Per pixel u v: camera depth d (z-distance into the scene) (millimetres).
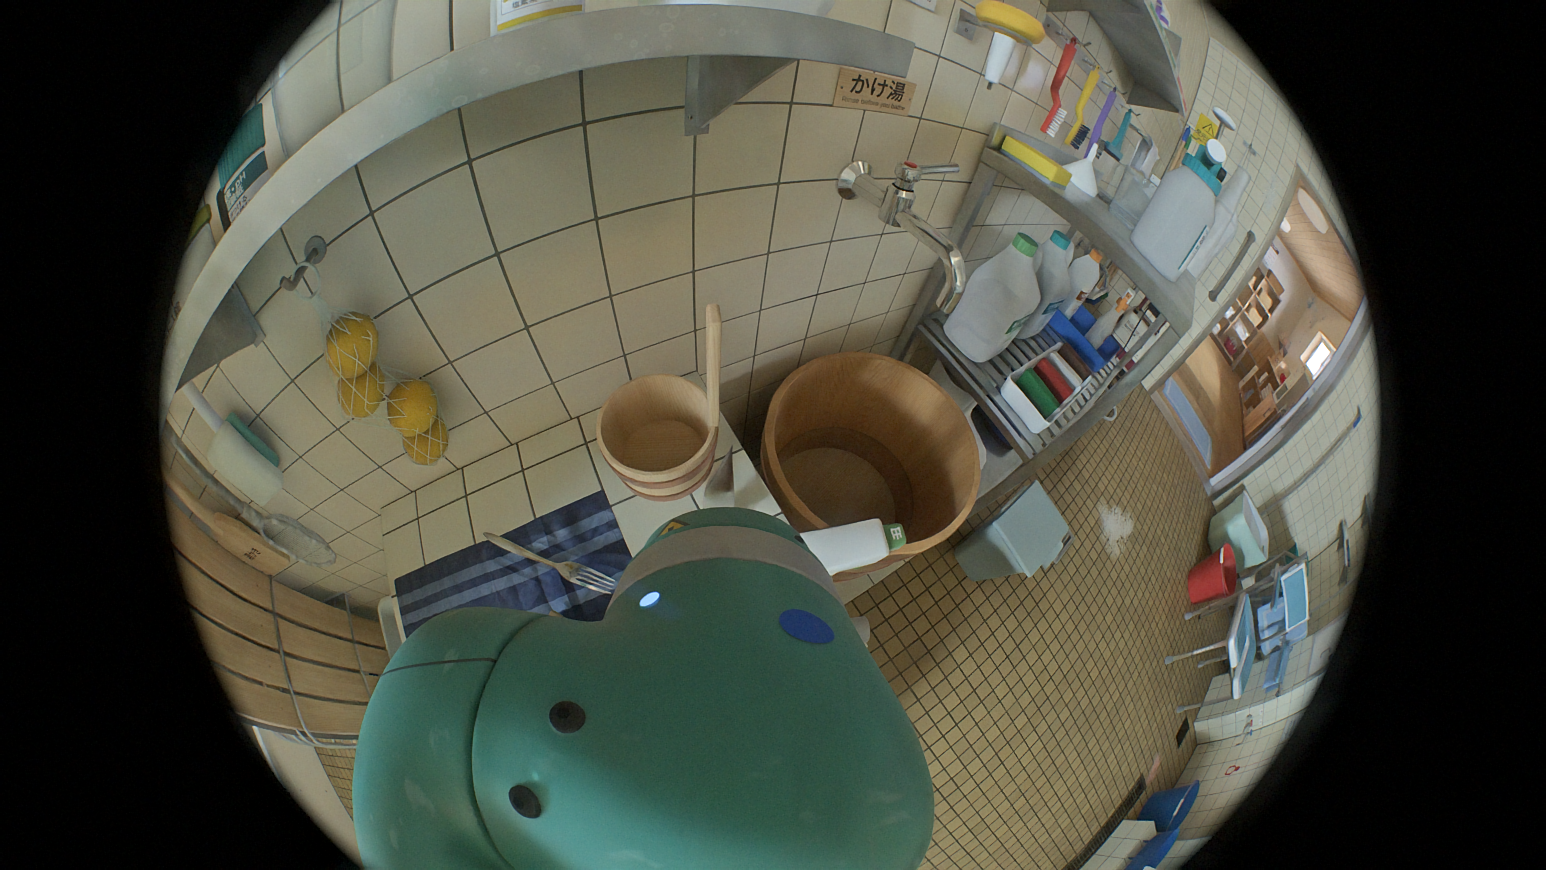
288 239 91
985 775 615
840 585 828
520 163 221
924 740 696
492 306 311
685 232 377
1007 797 556
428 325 274
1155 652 773
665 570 91
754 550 101
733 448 515
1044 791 541
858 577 784
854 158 391
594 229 317
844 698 50
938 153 433
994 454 1122
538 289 332
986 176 473
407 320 252
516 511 424
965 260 722
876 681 59
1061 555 1008
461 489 423
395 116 56
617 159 270
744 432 838
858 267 575
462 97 72
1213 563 796
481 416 405
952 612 898
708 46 108
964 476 611
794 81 275
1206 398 1827
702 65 219
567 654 54
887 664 815
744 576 86
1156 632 822
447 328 292
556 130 217
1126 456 1287
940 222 573
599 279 367
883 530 225
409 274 223
